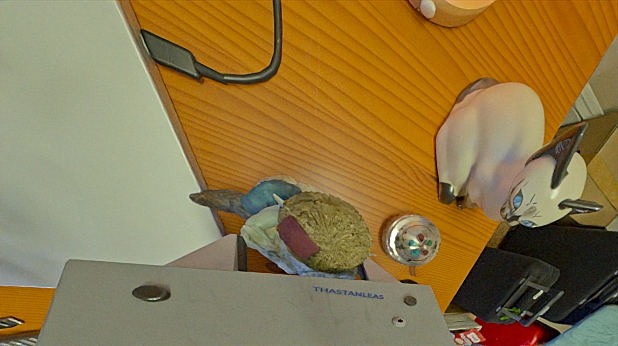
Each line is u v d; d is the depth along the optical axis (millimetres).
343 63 123
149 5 93
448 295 321
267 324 58
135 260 148
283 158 145
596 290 691
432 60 135
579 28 147
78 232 129
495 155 143
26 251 127
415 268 259
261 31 107
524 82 159
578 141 102
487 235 258
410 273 262
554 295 595
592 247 694
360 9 112
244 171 143
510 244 972
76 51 89
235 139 131
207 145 129
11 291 149
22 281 136
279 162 146
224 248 87
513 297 713
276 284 65
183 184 128
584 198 722
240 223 164
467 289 898
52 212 119
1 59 85
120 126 106
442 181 184
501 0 126
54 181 112
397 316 79
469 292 887
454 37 130
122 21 87
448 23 122
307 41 114
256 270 196
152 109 105
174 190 129
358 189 174
